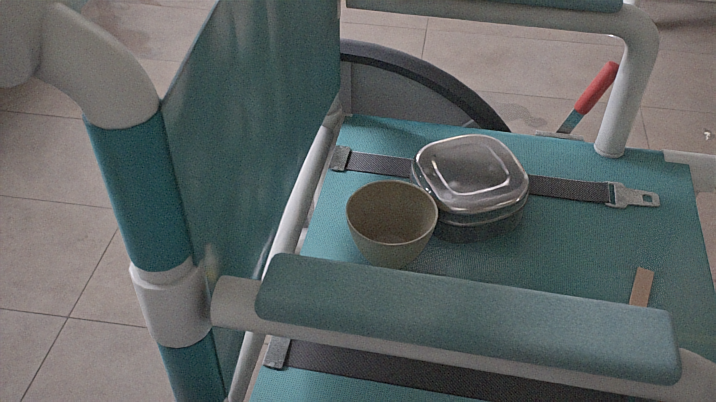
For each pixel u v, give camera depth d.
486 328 0.458
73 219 1.566
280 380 0.693
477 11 0.825
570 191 0.886
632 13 0.801
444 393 0.679
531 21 0.822
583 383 0.474
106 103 0.380
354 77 1.004
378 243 0.728
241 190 0.600
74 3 0.388
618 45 2.109
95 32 0.375
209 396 0.592
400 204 0.811
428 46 2.095
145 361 1.306
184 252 0.476
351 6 0.854
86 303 1.400
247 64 0.578
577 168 0.917
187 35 2.124
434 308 0.469
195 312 0.512
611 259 0.809
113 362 1.304
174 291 0.486
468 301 0.473
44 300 1.405
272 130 0.686
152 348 1.326
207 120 0.489
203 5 2.254
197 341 0.534
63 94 1.901
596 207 0.868
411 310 0.467
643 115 1.863
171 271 0.479
